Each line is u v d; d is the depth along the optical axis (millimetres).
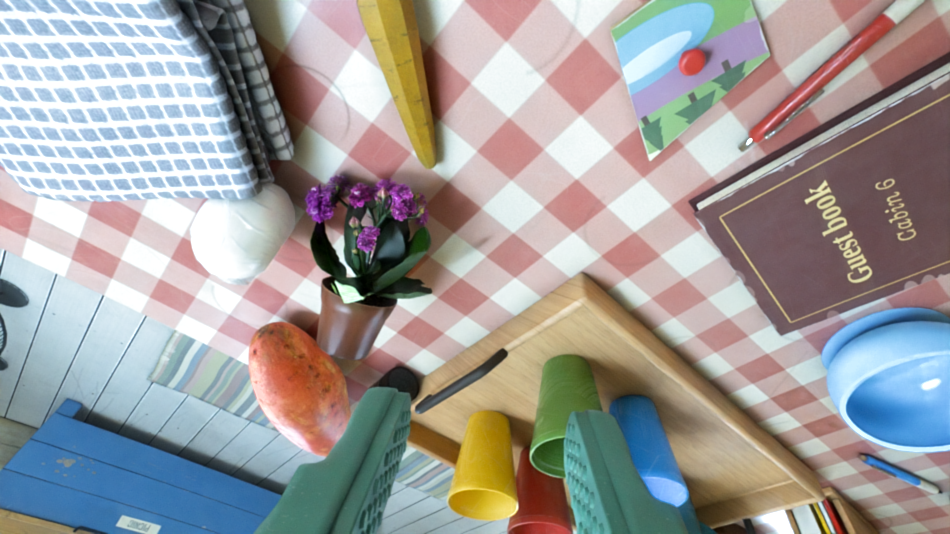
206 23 258
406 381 517
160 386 1940
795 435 559
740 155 339
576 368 468
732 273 409
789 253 364
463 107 330
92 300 1620
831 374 435
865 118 296
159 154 301
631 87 307
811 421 539
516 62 308
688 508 584
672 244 393
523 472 578
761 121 318
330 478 83
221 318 495
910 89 296
